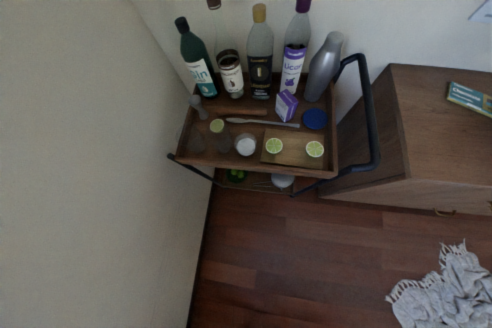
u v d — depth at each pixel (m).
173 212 0.715
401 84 0.424
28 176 0.241
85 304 0.346
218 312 1.005
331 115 0.462
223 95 0.577
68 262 0.310
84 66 0.305
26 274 0.241
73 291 0.320
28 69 0.224
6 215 0.216
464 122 0.368
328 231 1.060
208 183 1.127
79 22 0.281
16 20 0.199
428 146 0.365
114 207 0.416
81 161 0.325
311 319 0.925
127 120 0.431
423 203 0.691
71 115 0.296
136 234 0.503
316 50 0.461
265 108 0.536
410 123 0.388
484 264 0.856
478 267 0.851
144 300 0.557
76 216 0.323
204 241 1.141
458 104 0.383
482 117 0.364
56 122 0.273
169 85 0.592
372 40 0.402
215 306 1.018
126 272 0.470
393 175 0.410
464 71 0.409
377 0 0.316
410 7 0.313
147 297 0.573
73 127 0.302
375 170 0.488
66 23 0.261
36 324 0.252
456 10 0.294
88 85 0.319
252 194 1.206
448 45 0.366
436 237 0.948
